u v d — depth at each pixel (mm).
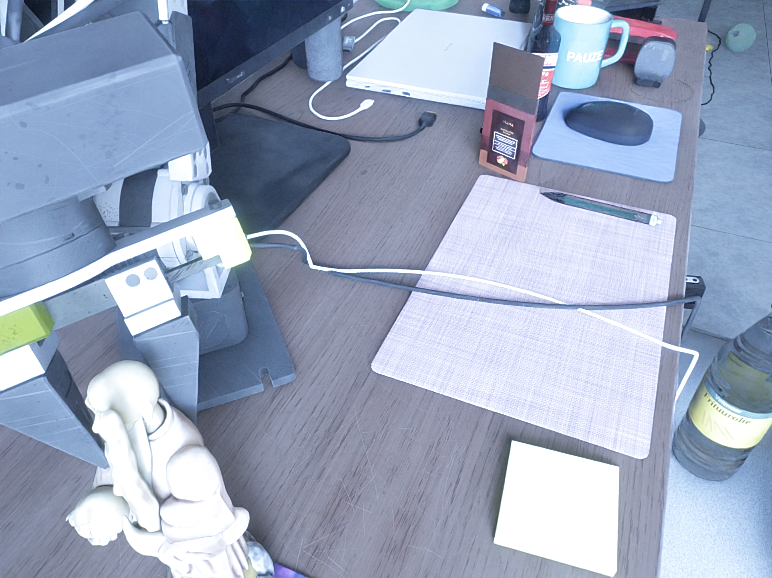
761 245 1835
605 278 595
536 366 512
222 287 482
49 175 139
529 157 768
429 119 820
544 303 564
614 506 412
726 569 666
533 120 670
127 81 136
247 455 450
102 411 246
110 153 144
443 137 805
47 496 425
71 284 254
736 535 693
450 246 631
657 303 564
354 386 498
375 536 405
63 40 145
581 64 886
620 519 415
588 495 418
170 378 285
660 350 526
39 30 250
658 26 956
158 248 420
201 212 290
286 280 593
